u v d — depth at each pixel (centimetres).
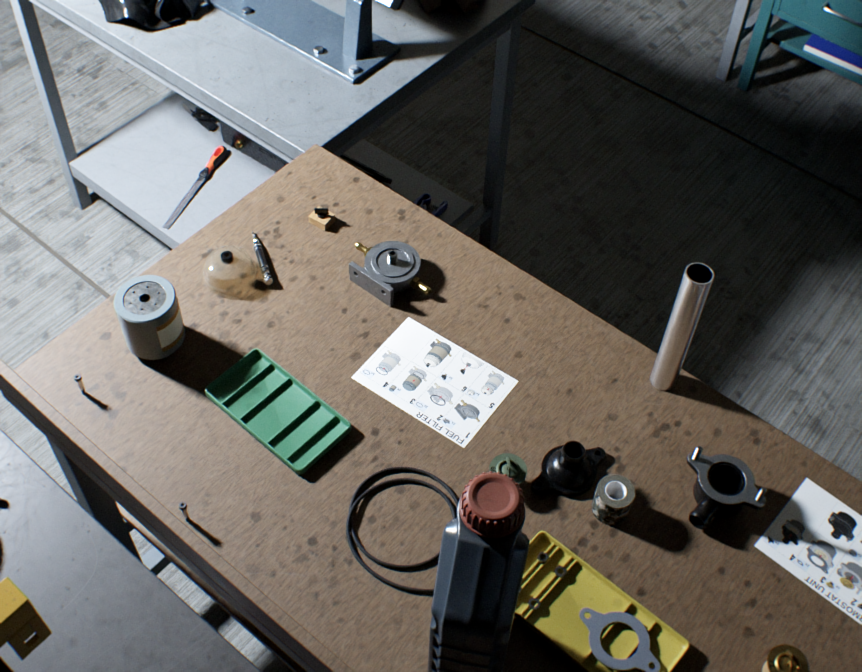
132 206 279.8
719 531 143.0
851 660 131.1
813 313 285.5
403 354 161.4
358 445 150.8
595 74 350.4
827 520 144.2
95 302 282.7
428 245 176.1
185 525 135.5
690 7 377.6
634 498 146.1
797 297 289.1
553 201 311.0
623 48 360.2
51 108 274.6
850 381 270.9
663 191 314.9
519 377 159.1
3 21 364.9
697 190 315.6
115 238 298.0
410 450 150.5
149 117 303.1
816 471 149.3
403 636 132.7
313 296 168.5
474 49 230.8
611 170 320.2
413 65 215.1
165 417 153.1
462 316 166.5
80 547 139.4
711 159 324.7
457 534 106.5
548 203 310.4
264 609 128.3
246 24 222.8
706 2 380.1
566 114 336.6
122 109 334.3
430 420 153.8
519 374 159.5
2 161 318.0
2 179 312.9
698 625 134.2
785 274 294.6
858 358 275.8
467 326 165.2
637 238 302.1
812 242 302.9
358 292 169.2
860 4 299.3
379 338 163.3
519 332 164.6
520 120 334.2
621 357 161.9
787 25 340.4
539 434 152.7
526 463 149.5
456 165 320.0
